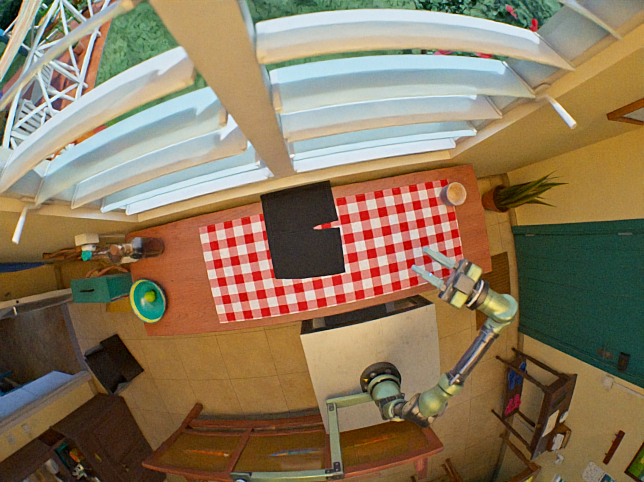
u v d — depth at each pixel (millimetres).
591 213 955
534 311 1562
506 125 522
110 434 1287
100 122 219
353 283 906
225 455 1076
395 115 482
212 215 913
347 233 912
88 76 1840
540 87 341
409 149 724
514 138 653
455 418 1737
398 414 581
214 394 1740
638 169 556
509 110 485
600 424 594
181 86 221
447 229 915
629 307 643
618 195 728
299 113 500
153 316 864
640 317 546
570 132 602
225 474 872
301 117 494
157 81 234
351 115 487
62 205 468
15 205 304
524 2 1948
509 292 1776
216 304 900
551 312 1358
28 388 1108
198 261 907
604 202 840
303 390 1749
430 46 224
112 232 900
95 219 611
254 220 912
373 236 913
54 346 1727
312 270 905
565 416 936
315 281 906
